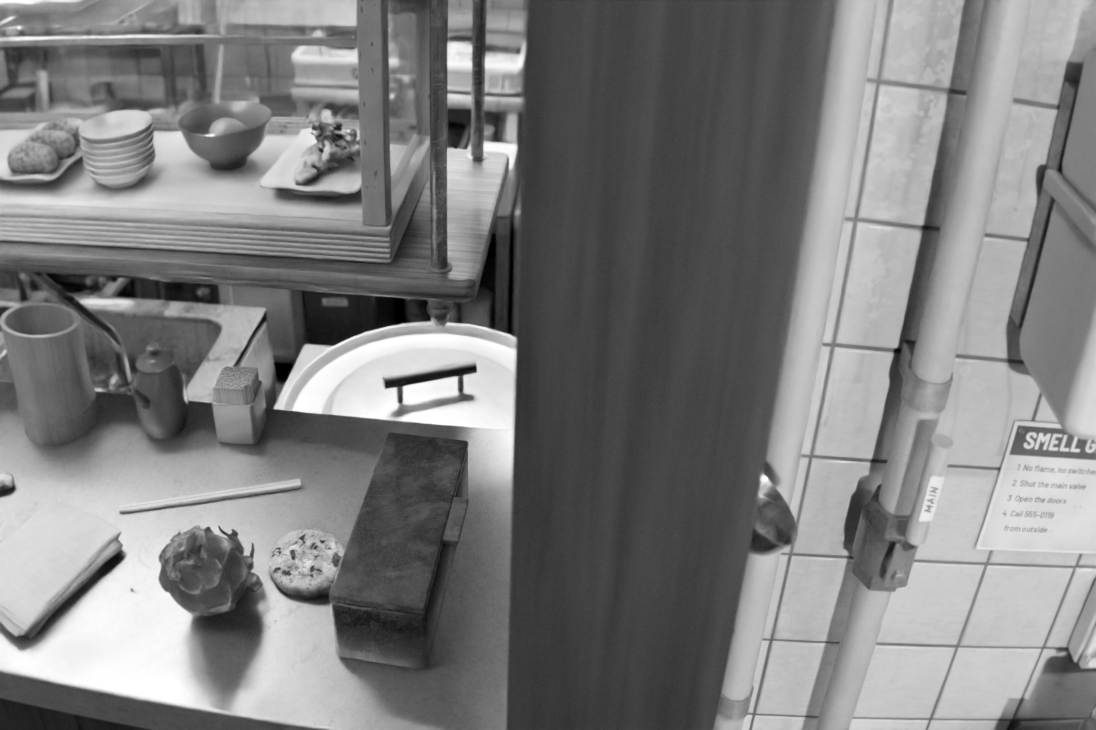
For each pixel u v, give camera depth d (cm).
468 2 287.3
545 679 65.4
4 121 132.2
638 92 46.8
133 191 114.1
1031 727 98.5
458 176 130.2
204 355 169.5
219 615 89.5
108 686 81.1
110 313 167.1
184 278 107.8
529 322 52.9
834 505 85.8
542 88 47.0
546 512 58.7
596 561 60.3
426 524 91.3
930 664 94.4
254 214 109.8
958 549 87.4
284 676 84.3
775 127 47.1
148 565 94.0
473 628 90.7
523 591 61.8
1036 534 85.5
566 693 65.9
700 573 60.2
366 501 93.5
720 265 50.7
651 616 62.1
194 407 116.5
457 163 134.0
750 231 49.7
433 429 115.8
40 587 86.9
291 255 108.5
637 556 59.9
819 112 46.6
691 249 50.4
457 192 125.8
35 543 91.5
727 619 61.9
